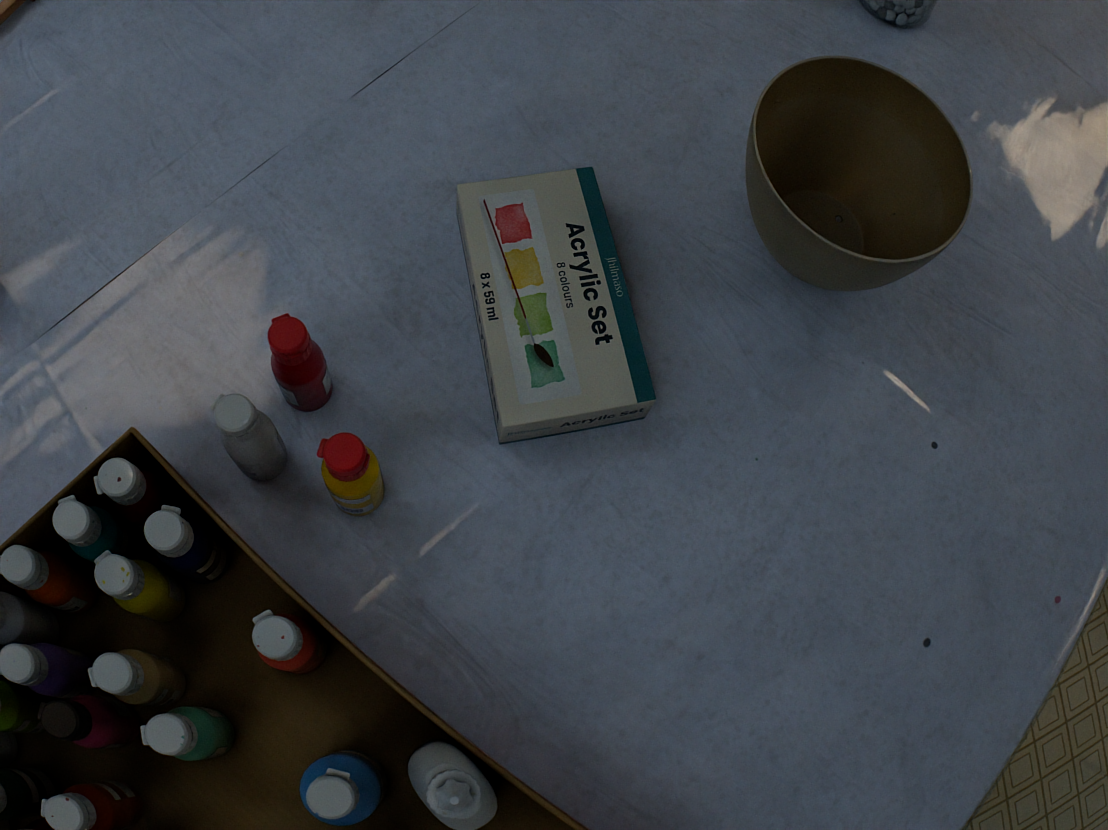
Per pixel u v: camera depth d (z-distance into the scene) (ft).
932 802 1.323
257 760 1.507
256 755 1.514
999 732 1.392
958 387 1.937
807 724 1.497
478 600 1.731
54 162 2.429
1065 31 2.665
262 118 2.498
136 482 1.578
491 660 1.650
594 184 2.181
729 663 1.606
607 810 1.431
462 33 2.661
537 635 1.679
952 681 1.497
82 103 2.553
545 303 1.998
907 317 2.065
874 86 2.096
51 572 1.527
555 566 1.769
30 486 1.877
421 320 2.129
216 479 1.901
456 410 1.993
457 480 1.894
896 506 1.776
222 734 1.443
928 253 1.732
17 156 2.445
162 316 2.145
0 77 2.630
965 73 2.546
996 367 1.956
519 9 2.719
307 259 2.234
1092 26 2.684
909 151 2.091
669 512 1.825
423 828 1.417
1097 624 3.347
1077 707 3.080
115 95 2.566
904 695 1.500
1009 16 2.704
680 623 1.672
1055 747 2.972
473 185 2.189
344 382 2.040
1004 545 1.674
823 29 2.659
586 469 1.897
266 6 2.757
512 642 1.672
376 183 2.362
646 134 2.432
